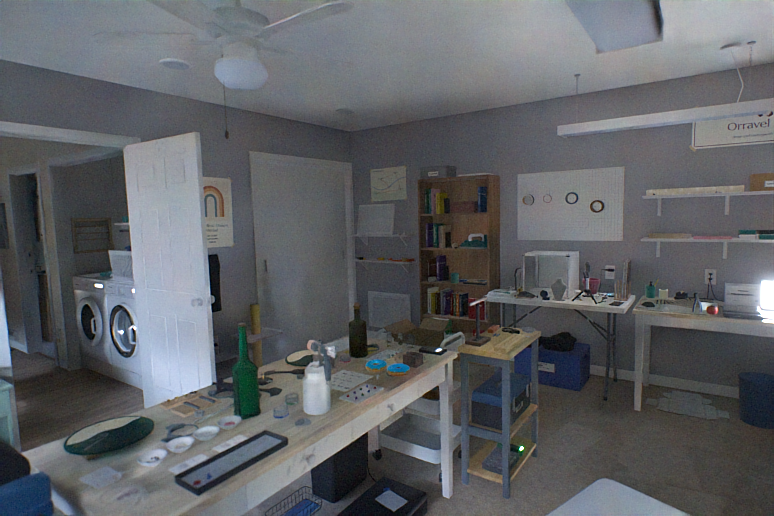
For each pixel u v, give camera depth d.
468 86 3.556
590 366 4.037
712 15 2.354
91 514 1.108
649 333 3.685
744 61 3.124
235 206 4.070
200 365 3.055
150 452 1.351
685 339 3.613
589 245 3.954
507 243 4.373
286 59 2.835
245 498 1.292
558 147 4.023
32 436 3.150
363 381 1.927
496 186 4.279
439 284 4.525
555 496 2.332
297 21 1.646
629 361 3.860
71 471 1.292
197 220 2.910
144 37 1.774
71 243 4.496
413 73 3.188
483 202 4.268
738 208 3.345
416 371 2.033
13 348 5.406
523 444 2.684
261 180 4.314
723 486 2.376
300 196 4.734
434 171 4.455
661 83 3.543
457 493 2.379
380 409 1.824
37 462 1.346
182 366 3.163
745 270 3.356
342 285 5.389
